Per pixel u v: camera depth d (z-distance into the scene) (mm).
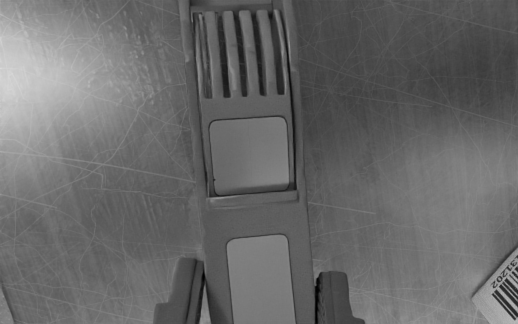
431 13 361
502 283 409
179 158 356
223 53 344
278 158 279
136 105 342
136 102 342
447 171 393
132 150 349
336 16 350
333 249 393
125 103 341
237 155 274
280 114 274
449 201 400
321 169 375
